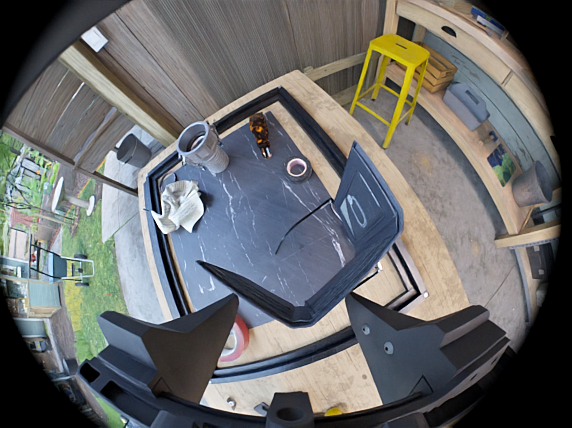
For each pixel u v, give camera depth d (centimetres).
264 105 41.8
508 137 55.9
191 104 90.3
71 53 25.1
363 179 13.5
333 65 83.2
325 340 23.5
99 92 47.1
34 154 234.0
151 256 38.1
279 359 23.9
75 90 46.7
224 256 33.2
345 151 33.9
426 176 96.2
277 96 41.4
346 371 21.3
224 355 24.6
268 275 30.2
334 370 21.9
